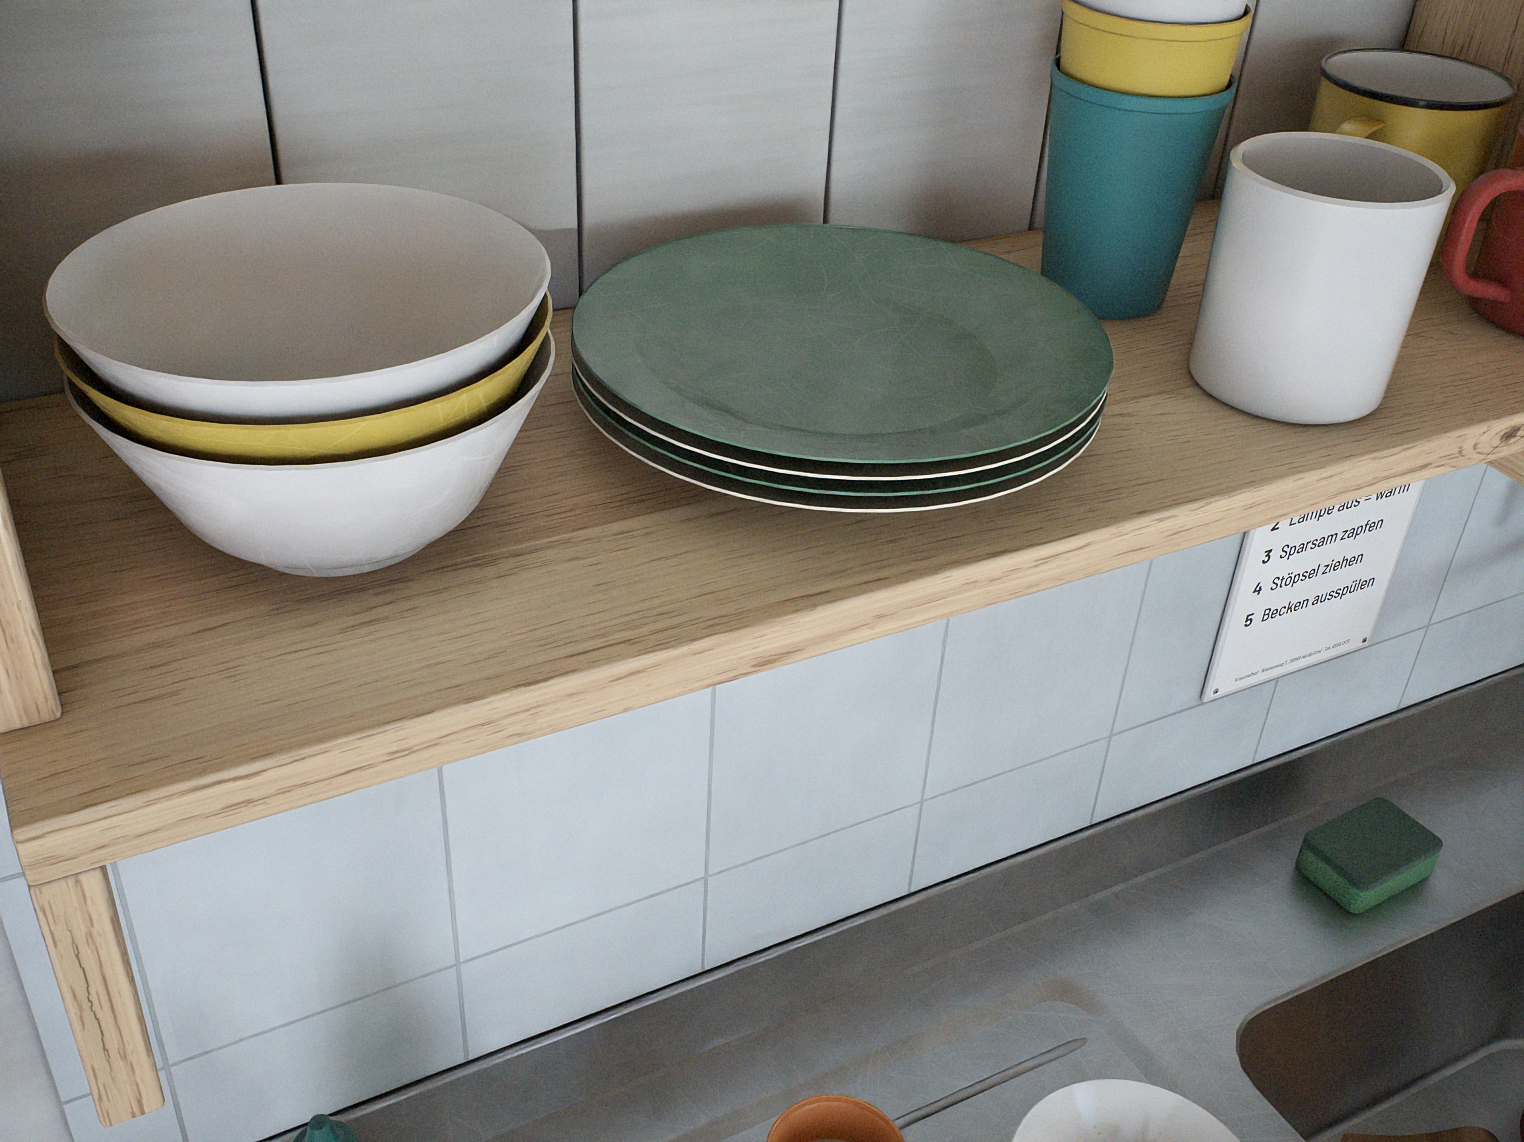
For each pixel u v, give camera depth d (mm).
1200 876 1124
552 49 595
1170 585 960
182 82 537
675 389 531
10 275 543
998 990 1025
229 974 753
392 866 768
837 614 486
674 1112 934
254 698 431
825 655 840
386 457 422
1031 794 1008
